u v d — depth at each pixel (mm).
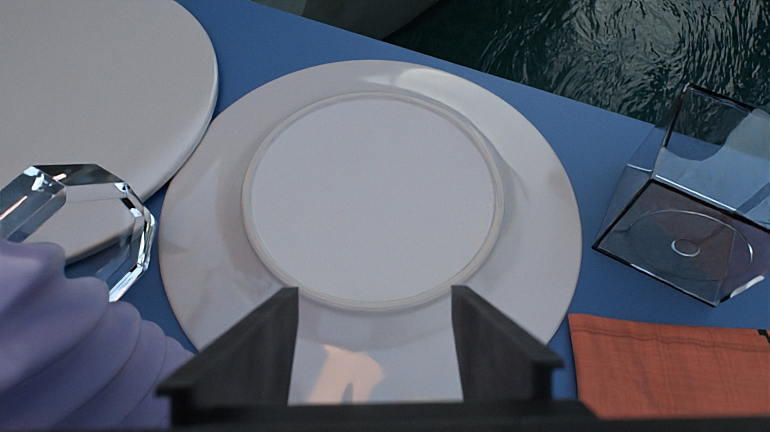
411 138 317
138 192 297
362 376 251
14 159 307
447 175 303
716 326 280
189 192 306
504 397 82
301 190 293
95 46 362
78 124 323
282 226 280
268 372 99
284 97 350
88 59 355
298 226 280
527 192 314
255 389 88
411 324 259
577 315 273
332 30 400
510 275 282
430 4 1790
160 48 364
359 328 257
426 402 66
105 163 308
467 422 51
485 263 275
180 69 353
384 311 254
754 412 252
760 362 266
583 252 302
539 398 67
